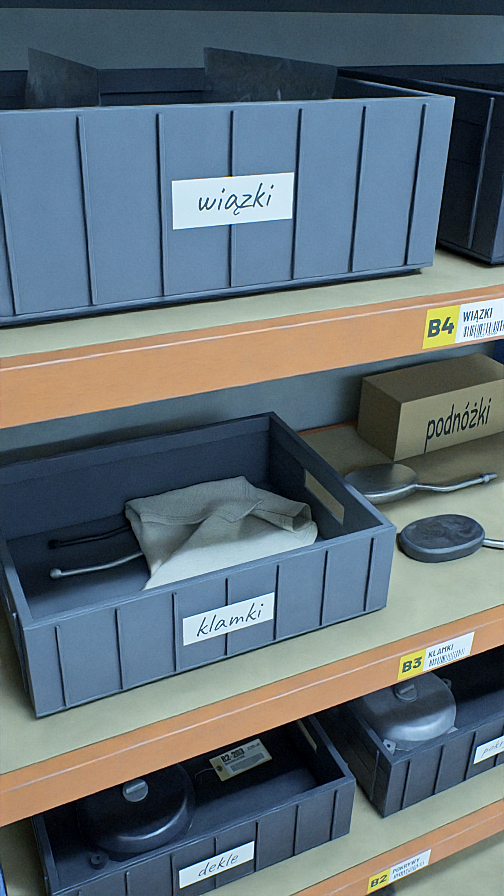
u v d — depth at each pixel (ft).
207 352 1.951
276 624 2.796
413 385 4.048
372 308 2.139
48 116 1.748
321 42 3.460
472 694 4.382
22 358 1.801
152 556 3.154
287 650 2.859
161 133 1.856
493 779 3.954
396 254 2.312
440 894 4.721
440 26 3.663
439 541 3.337
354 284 2.308
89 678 2.553
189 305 2.123
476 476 3.925
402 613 3.044
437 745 3.643
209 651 2.732
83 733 2.521
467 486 3.843
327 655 2.842
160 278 2.034
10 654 2.811
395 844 3.640
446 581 3.216
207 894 3.418
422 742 4.024
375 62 3.608
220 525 3.298
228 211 2.014
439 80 3.173
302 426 4.394
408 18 3.580
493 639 3.072
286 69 2.871
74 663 2.497
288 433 3.446
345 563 2.823
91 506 3.424
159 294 2.053
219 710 2.616
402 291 2.263
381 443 4.092
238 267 2.114
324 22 3.426
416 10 3.577
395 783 3.628
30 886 3.431
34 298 1.919
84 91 2.642
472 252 2.495
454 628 2.980
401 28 3.587
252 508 3.418
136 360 1.878
